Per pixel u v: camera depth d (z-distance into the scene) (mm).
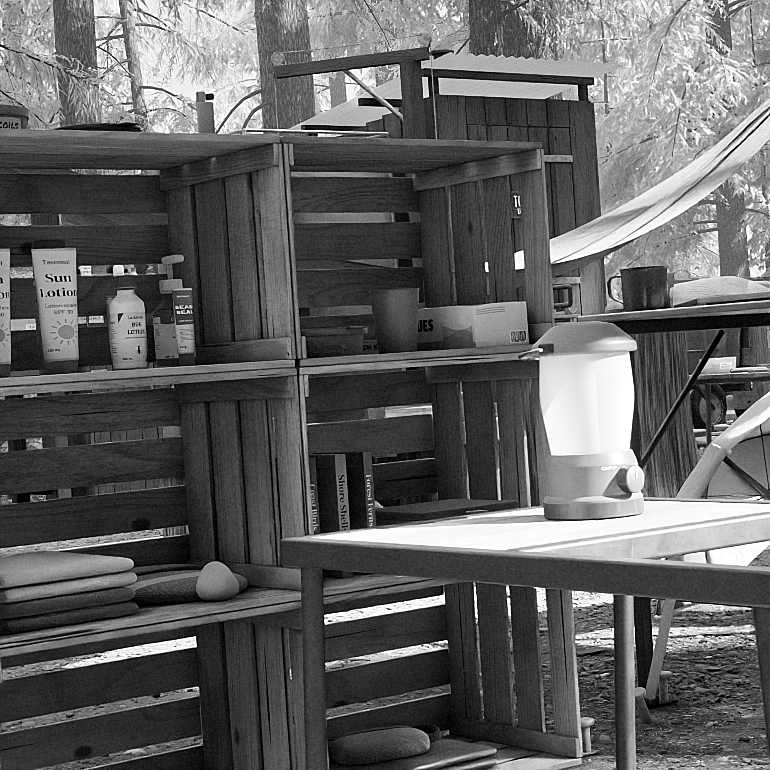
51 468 2740
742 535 1678
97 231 2799
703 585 1323
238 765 2801
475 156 2969
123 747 2800
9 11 25116
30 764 2706
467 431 3106
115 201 2819
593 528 1678
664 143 26132
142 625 2470
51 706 2729
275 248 2637
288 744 2701
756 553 4718
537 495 6455
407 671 3133
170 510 2862
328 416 11177
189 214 2817
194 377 2522
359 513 2791
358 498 2790
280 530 2779
